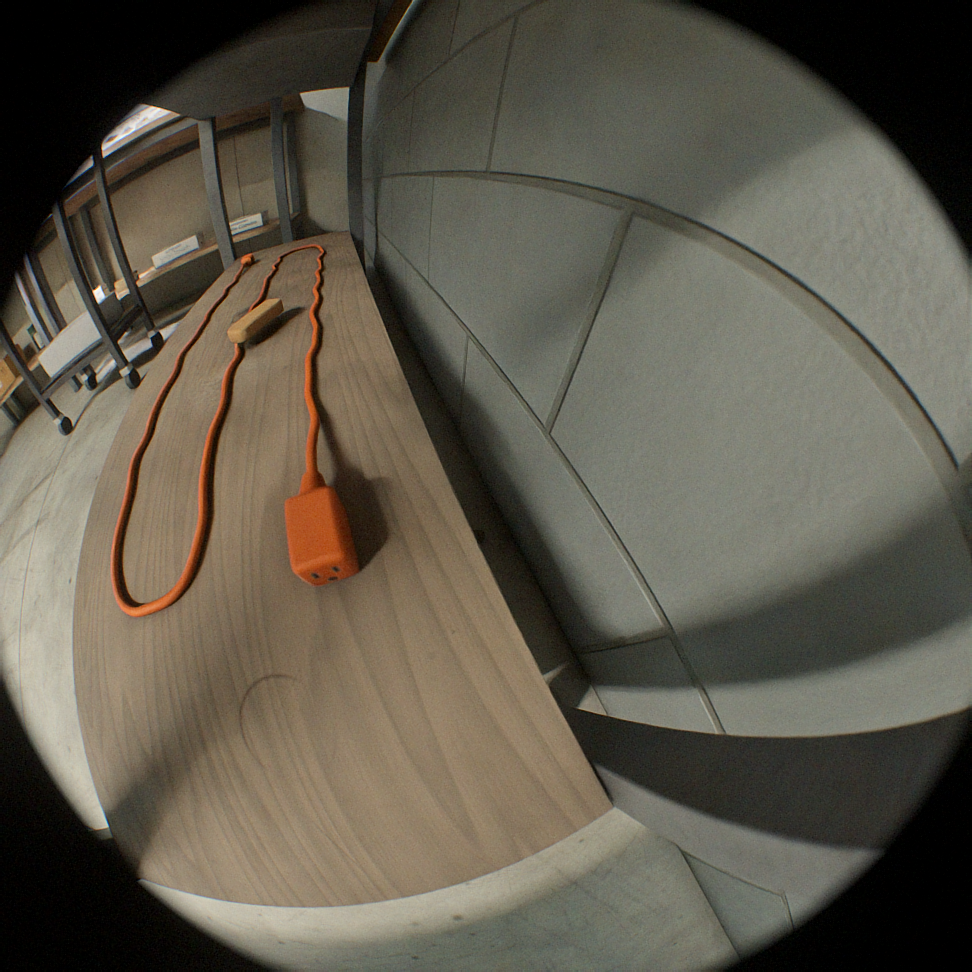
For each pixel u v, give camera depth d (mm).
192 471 181
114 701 66
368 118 527
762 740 64
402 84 229
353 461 212
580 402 220
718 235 81
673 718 198
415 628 158
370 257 1089
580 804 110
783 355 82
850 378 58
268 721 109
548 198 156
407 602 165
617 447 199
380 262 861
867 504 61
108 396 457
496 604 173
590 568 275
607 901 141
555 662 351
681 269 107
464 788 111
